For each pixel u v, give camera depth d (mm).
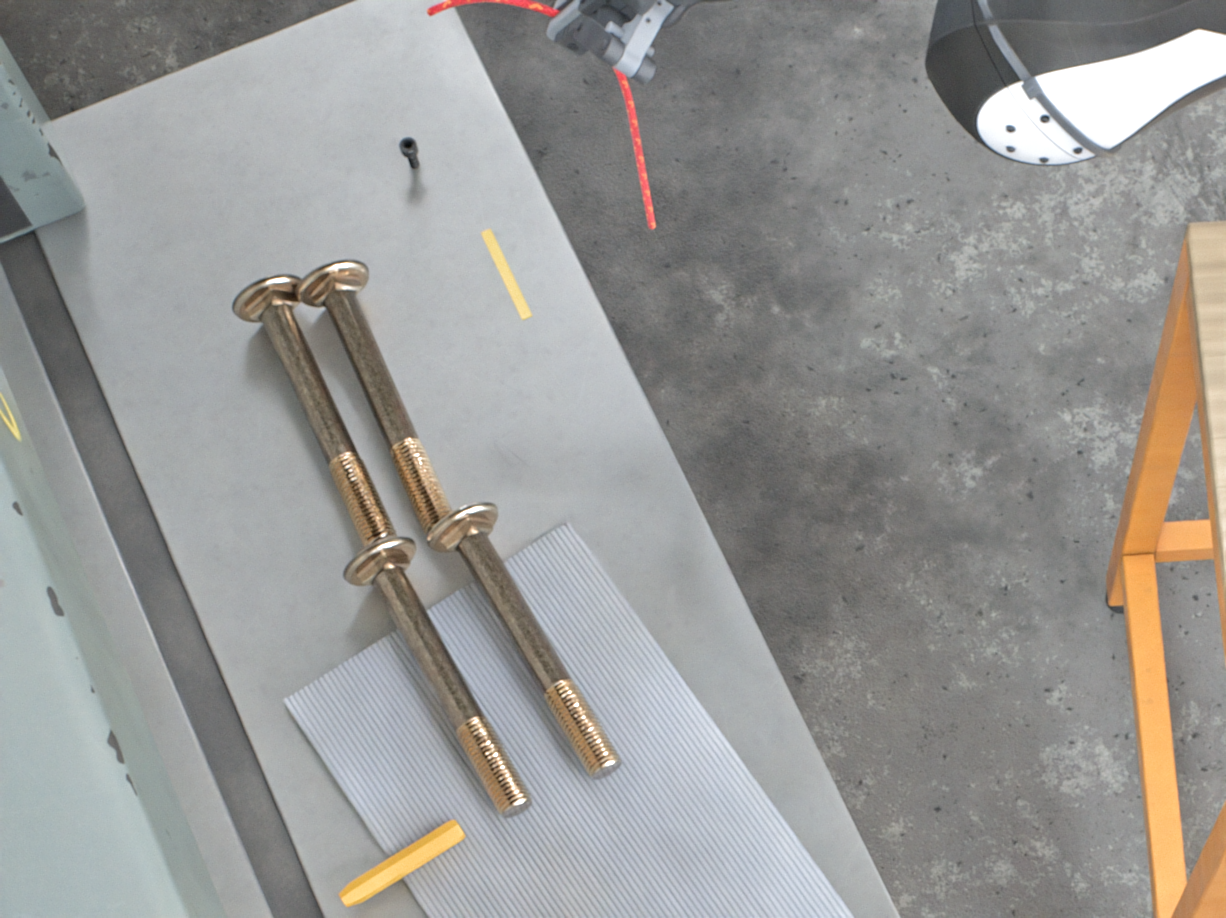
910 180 2182
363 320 1254
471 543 1214
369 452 1260
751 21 2227
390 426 1240
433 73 1320
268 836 1209
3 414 676
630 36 1055
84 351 1281
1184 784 2028
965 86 936
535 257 1290
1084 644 2062
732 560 2084
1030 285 2153
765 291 2153
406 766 1210
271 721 1221
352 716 1217
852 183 2181
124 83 2213
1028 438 2113
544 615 1231
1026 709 2046
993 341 2138
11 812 611
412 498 1235
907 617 2069
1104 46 906
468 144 1308
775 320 2145
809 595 2075
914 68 2213
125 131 1312
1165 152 2188
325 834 1205
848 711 2047
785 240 2166
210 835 1205
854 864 1199
